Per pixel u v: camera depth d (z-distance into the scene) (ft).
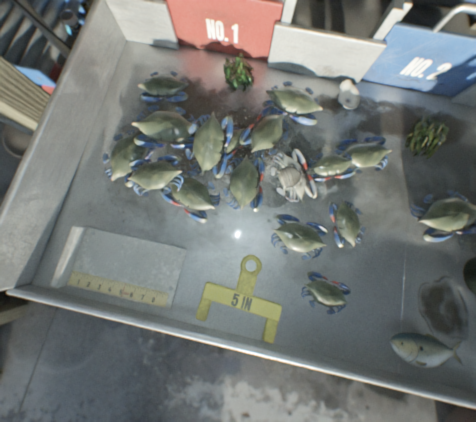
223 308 1.272
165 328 1.145
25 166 1.109
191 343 3.765
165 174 1.241
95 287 1.273
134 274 1.290
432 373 1.210
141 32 1.556
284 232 1.265
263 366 3.699
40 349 3.736
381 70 1.485
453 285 1.306
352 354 1.227
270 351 1.131
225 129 1.471
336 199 1.412
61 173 1.328
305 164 1.374
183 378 3.655
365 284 1.305
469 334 1.251
